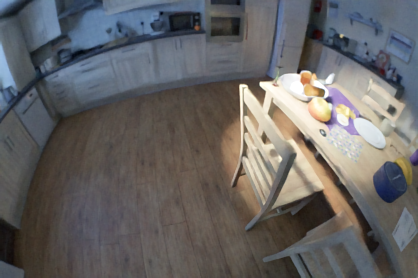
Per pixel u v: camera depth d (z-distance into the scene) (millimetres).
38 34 1123
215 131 1822
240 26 2049
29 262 543
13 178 858
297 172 907
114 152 1593
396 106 818
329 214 1101
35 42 1167
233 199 1259
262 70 2750
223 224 1114
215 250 976
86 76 1838
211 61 2379
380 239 382
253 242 1010
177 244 999
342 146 649
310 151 1607
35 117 1396
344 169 559
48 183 1224
